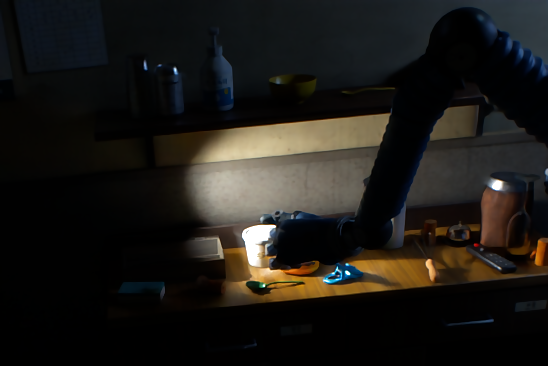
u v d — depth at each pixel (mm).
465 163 2184
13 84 1993
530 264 1986
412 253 2102
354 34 1994
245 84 2037
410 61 2037
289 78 1984
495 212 2046
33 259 2237
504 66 1260
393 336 1991
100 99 2030
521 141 2164
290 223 1752
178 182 2153
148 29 1953
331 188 2193
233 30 1969
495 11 1990
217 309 1915
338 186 2192
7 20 1920
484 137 2146
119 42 1964
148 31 1956
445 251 2096
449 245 2124
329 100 1945
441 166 2184
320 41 1997
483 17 1244
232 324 1940
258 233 2091
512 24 2009
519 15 1999
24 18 1918
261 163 2139
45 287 2284
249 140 2112
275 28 1973
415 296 1936
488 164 2190
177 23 1951
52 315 2331
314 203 2212
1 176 2113
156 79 1861
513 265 1950
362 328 1973
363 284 1962
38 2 1903
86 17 1927
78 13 1921
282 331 1960
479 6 1981
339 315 1949
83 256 2243
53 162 2104
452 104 1872
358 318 1957
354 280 1986
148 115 1940
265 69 2022
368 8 1965
